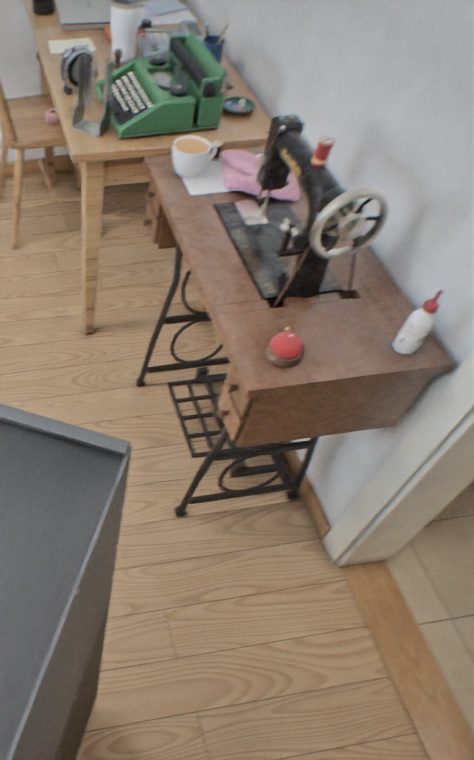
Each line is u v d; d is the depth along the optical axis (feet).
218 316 3.983
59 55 6.428
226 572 5.587
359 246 3.626
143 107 5.344
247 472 5.922
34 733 1.625
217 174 4.996
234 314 3.995
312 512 5.895
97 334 7.439
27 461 1.821
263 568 5.612
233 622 5.309
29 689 1.433
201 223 4.595
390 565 5.633
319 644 5.197
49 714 1.845
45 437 1.874
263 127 5.530
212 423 6.621
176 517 5.928
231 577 5.558
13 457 1.829
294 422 4.012
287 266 4.015
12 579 1.597
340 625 5.296
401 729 4.801
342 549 5.433
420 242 3.971
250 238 4.463
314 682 5.012
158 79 5.526
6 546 1.654
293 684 5.002
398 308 4.034
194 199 4.784
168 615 5.345
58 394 6.863
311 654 5.147
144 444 6.450
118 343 7.347
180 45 5.535
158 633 5.250
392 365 3.725
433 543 5.768
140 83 5.628
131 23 5.923
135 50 6.507
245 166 4.754
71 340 7.376
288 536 5.808
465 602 5.423
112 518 1.922
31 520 1.702
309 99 5.042
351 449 5.132
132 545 5.748
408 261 4.110
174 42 5.597
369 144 4.351
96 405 6.768
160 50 6.240
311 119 5.053
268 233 4.500
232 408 4.058
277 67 5.490
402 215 4.107
